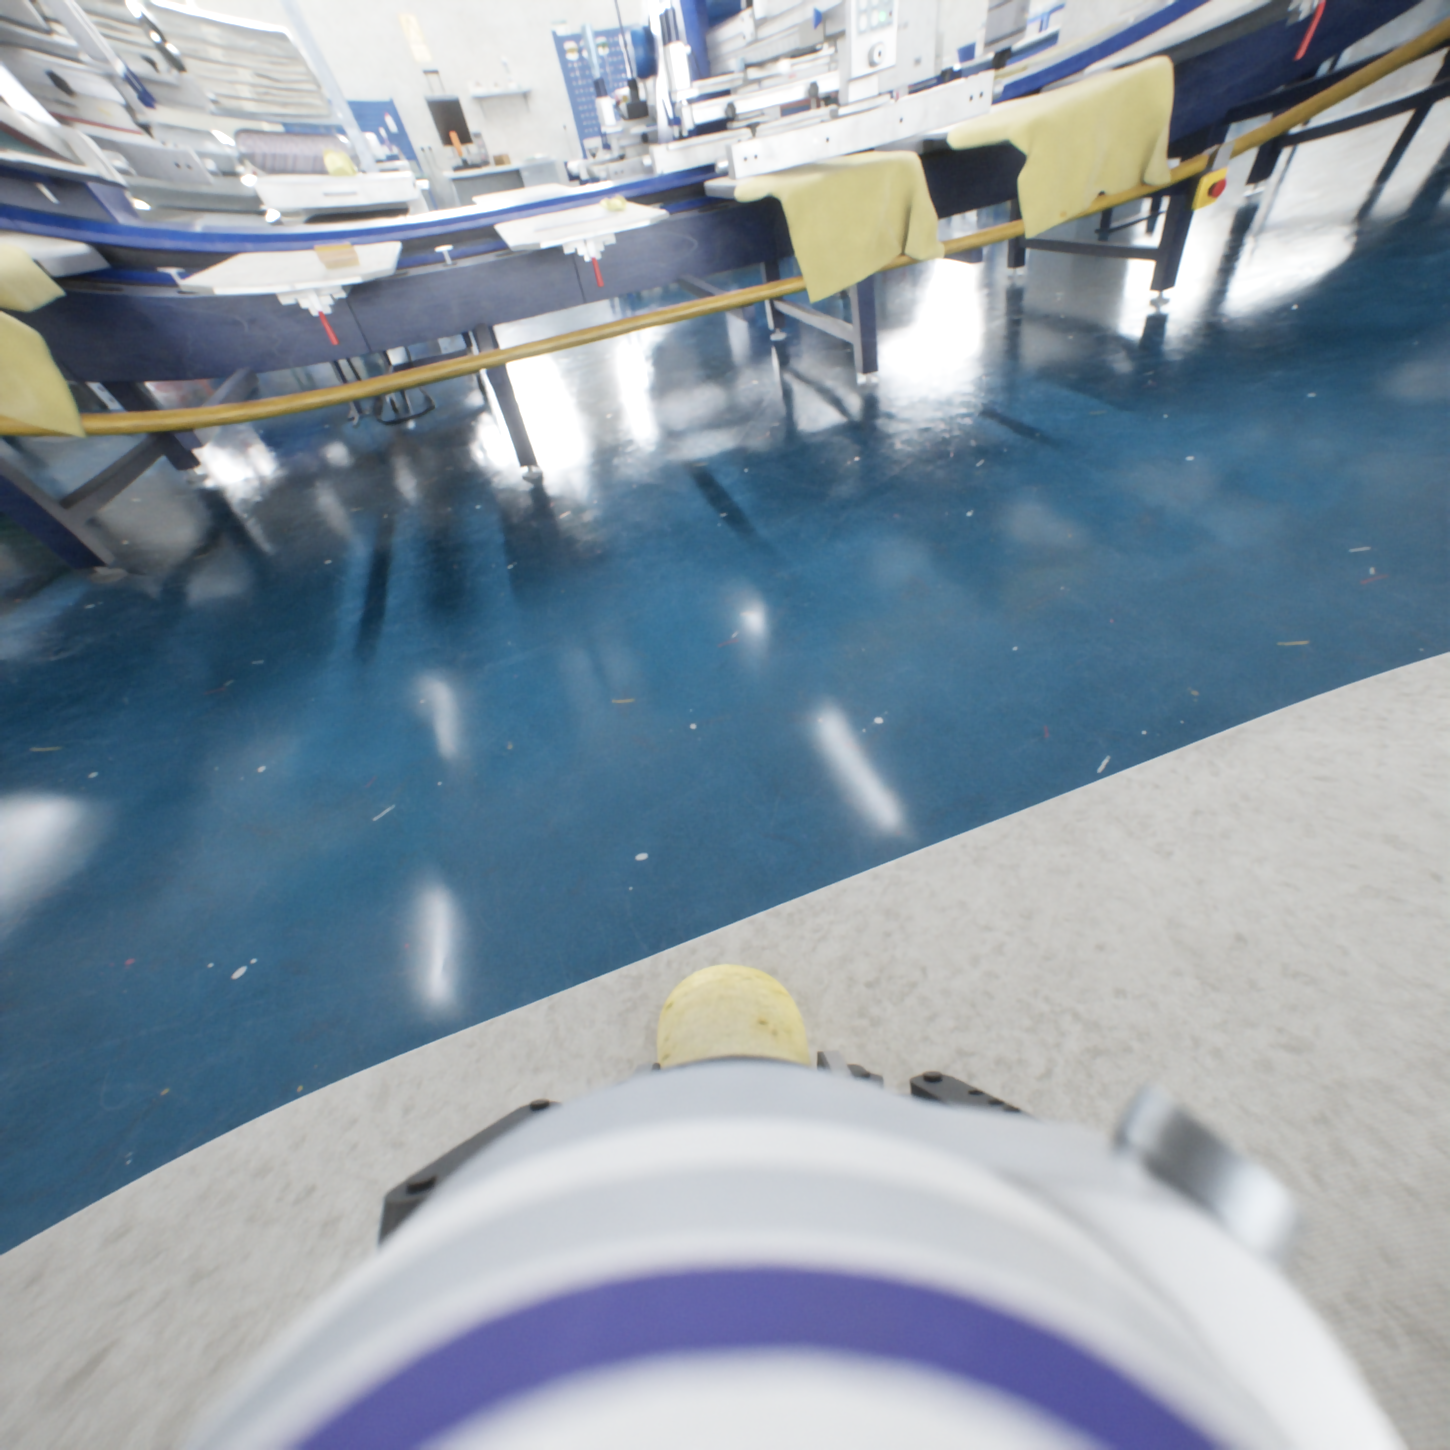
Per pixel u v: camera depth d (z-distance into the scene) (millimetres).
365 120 10594
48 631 2622
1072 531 2164
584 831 1529
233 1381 242
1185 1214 57
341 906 1471
